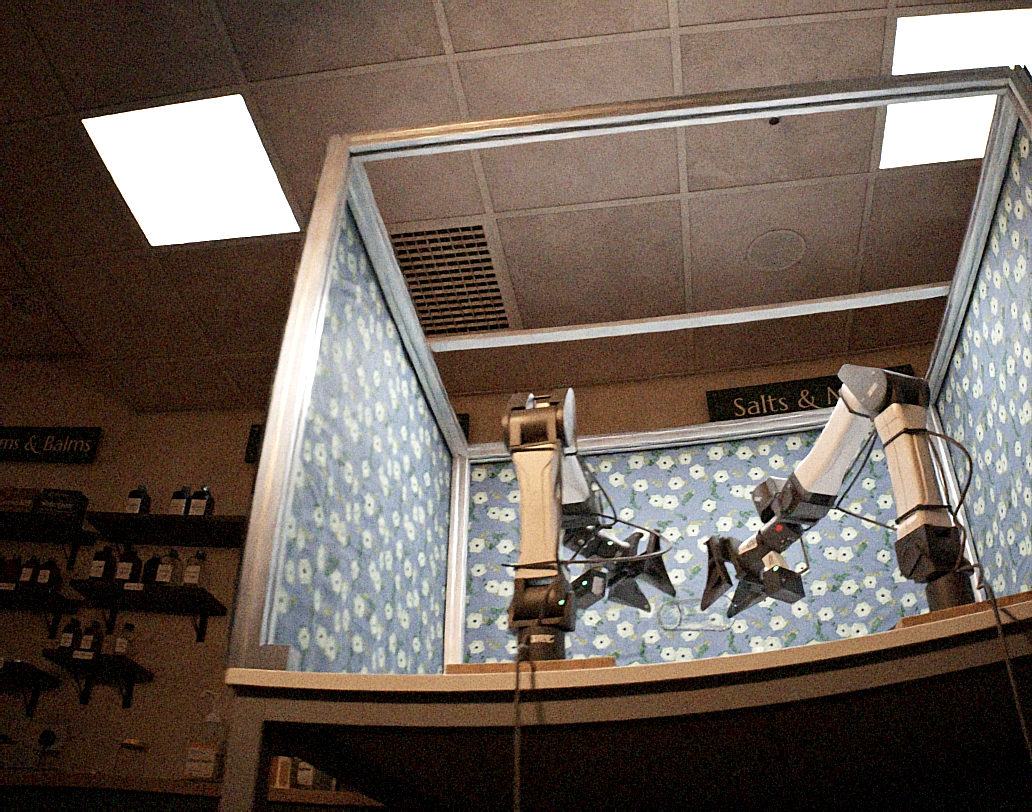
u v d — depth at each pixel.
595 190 2.814
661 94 2.568
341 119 2.599
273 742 0.943
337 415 1.550
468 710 0.927
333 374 1.562
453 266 3.048
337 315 1.633
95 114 2.545
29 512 3.053
